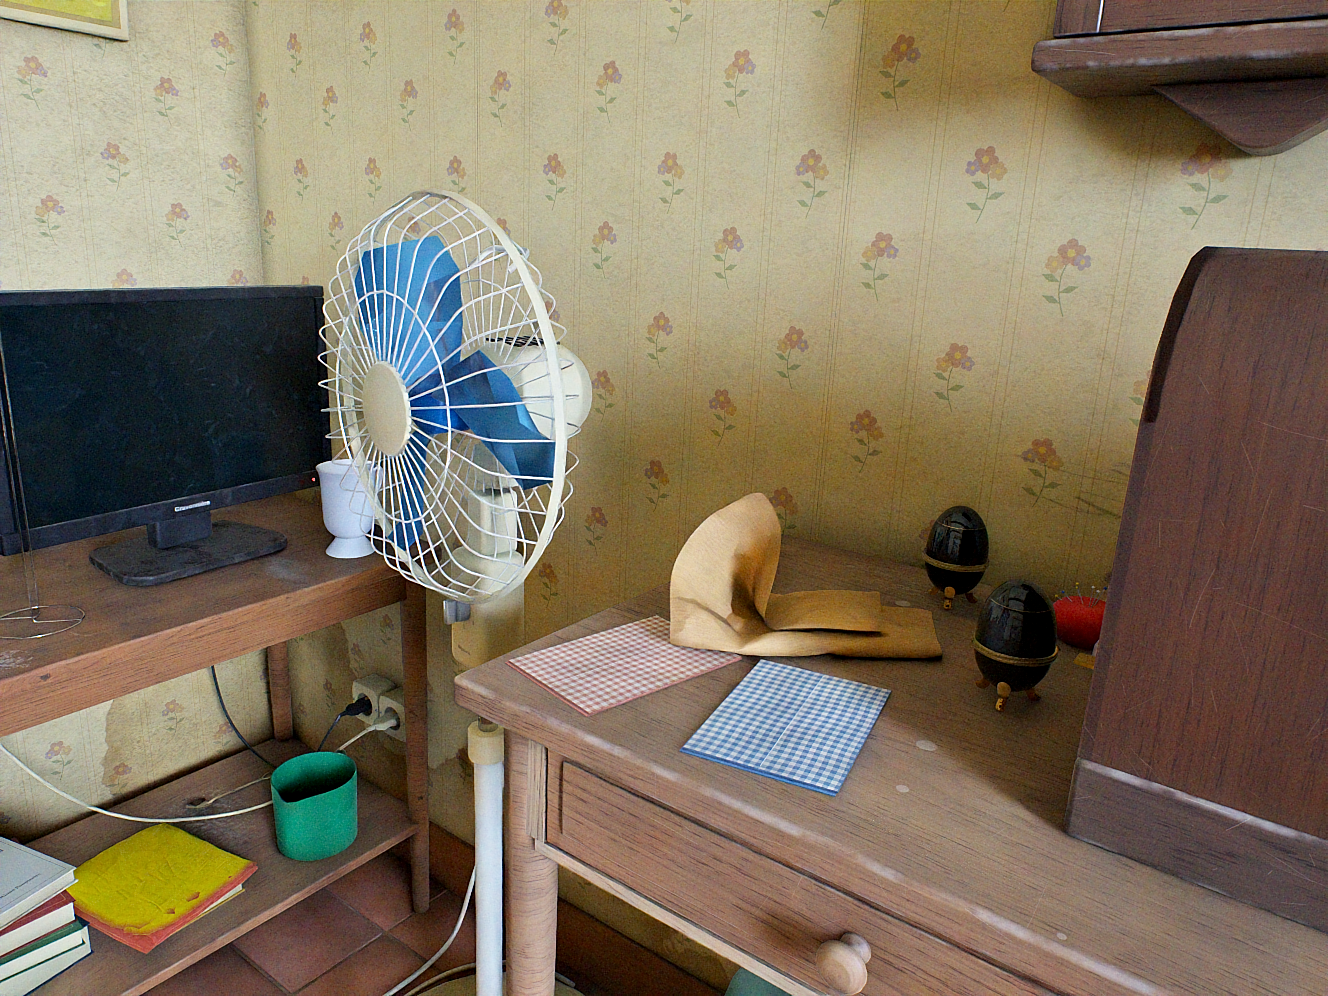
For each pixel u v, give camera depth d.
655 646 0.730
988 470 0.901
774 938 0.566
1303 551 0.429
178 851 1.334
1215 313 0.453
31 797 1.429
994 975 0.483
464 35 1.194
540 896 0.713
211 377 1.243
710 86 0.999
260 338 1.292
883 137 0.900
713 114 1.004
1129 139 0.778
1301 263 0.460
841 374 0.973
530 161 1.168
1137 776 0.492
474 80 1.198
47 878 1.133
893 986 0.521
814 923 0.546
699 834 0.587
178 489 1.234
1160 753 0.483
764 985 0.825
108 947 1.188
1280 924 0.459
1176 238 0.771
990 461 0.898
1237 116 0.683
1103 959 0.431
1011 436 0.881
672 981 1.286
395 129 1.303
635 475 1.164
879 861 0.492
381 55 1.291
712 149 1.012
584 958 1.389
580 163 1.122
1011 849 0.507
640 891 0.633
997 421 0.887
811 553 0.973
